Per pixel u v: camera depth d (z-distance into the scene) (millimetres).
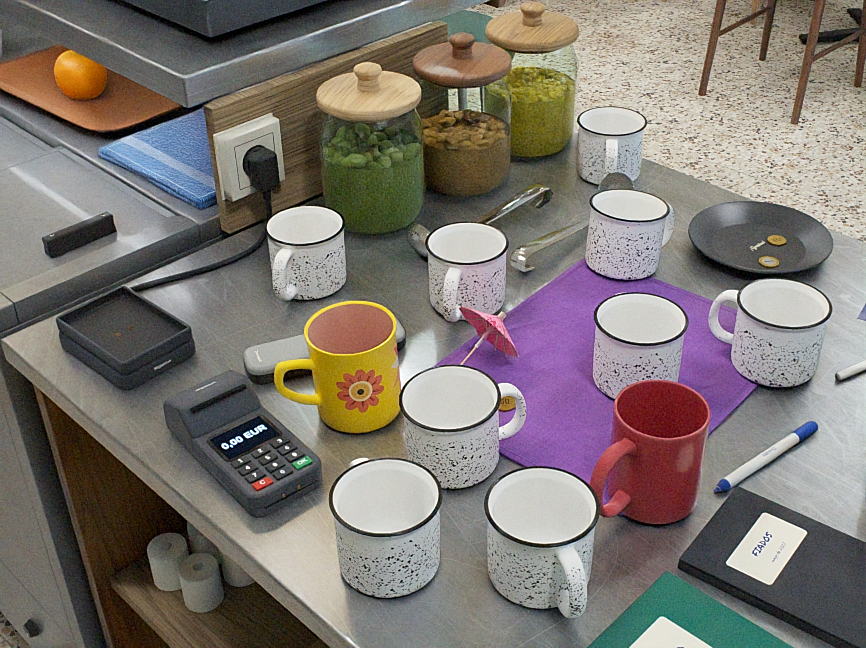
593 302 1260
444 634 885
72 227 1356
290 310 1266
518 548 867
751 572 915
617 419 944
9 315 1257
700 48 4198
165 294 1299
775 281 1149
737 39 4265
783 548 936
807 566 919
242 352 1202
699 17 4469
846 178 3325
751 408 1107
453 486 1013
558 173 1528
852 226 3094
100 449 1366
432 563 918
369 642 880
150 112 1667
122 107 1684
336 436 1085
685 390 976
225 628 1389
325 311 1086
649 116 3712
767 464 1040
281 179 1406
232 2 1356
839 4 4560
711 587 919
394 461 939
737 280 1298
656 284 1288
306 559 954
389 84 1348
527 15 1489
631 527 977
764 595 895
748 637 859
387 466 941
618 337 1155
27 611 1733
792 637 876
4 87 1712
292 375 1160
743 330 1116
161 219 1415
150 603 1424
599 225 1272
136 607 1426
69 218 1422
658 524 979
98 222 1369
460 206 1457
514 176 1523
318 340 1089
